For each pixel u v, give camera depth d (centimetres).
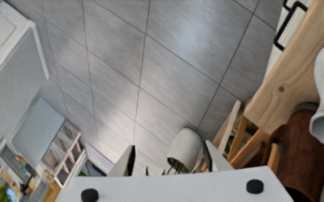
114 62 245.2
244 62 163.8
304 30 45.3
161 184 9.3
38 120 435.2
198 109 222.4
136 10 186.0
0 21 279.7
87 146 475.8
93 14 215.1
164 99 240.1
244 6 138.4
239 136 167.1
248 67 164.5
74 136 444.4
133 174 434.2
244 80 173.5
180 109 236.7
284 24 57.0
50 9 246.4
